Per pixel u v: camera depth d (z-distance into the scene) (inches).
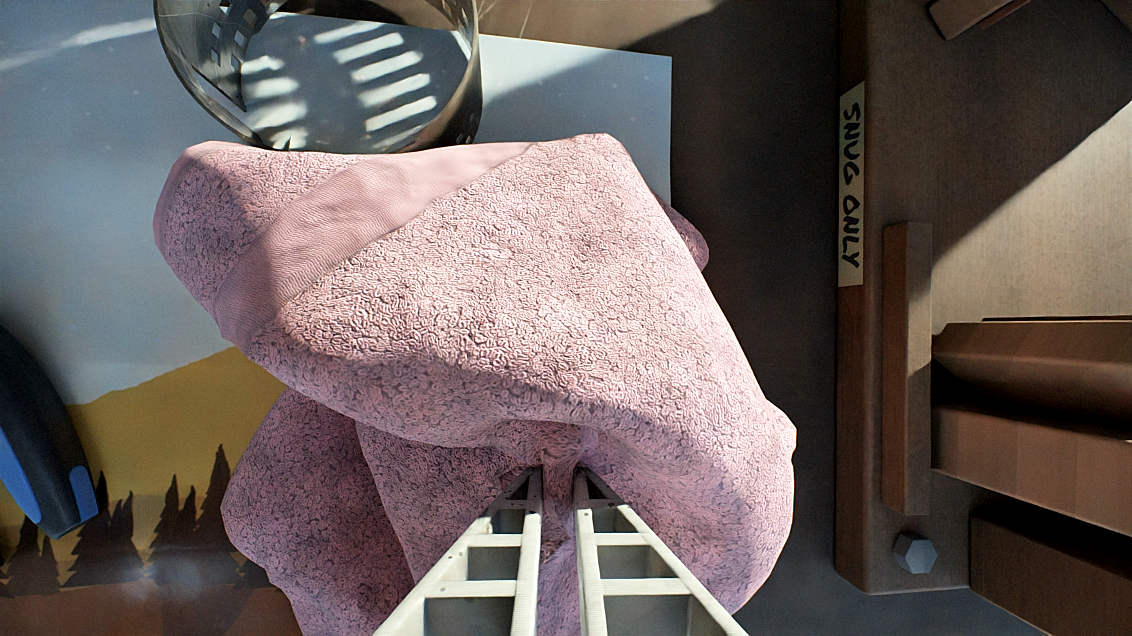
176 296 6.52
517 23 7.40
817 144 8.19
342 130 6.88
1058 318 6.16
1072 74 8.08
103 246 6.33
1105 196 8.16
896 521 7.44
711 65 7.90
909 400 6.97
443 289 3.97
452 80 7.14
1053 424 5.92
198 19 5.59
